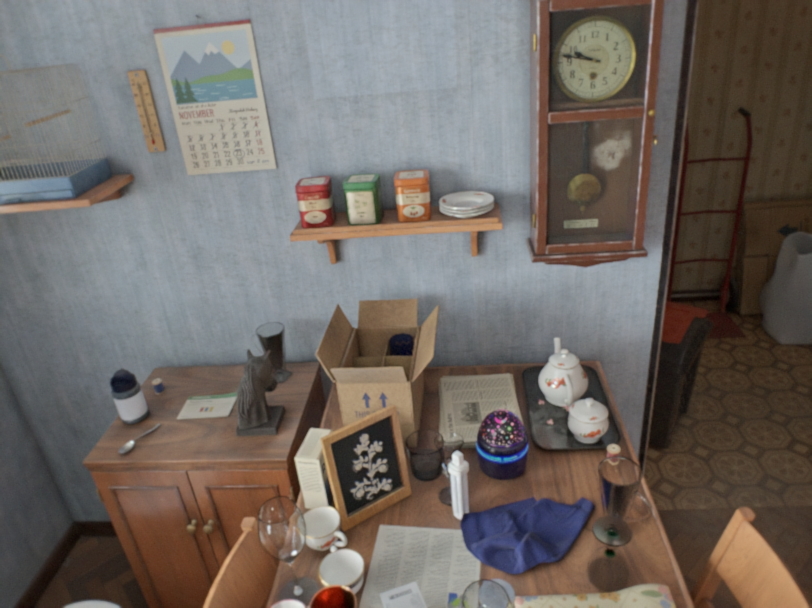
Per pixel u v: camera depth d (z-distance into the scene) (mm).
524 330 1831
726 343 3190
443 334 1855
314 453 1335
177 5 1476
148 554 1715
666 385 2371
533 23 1385
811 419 2605
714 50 3000
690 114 3148
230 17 1481
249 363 1583
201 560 1705
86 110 1609
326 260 1767
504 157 1597
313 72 1529
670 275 3359
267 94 1561
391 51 1495
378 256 1750
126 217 1745
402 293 1800
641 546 1220
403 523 1331
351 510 1330
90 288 1861
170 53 1525
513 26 1451
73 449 2176
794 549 2035
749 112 3123
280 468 1527
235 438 1594
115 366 1992
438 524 1320
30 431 2144
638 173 1463
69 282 1856
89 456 1576
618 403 1930
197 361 1960
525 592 1152
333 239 1724
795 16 2903
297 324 1872
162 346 1943
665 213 1638
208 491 1577
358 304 1826
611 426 1548
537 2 1303
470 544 1261
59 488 2273
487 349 1870
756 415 2663
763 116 3127
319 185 1541
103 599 2099
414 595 1166
